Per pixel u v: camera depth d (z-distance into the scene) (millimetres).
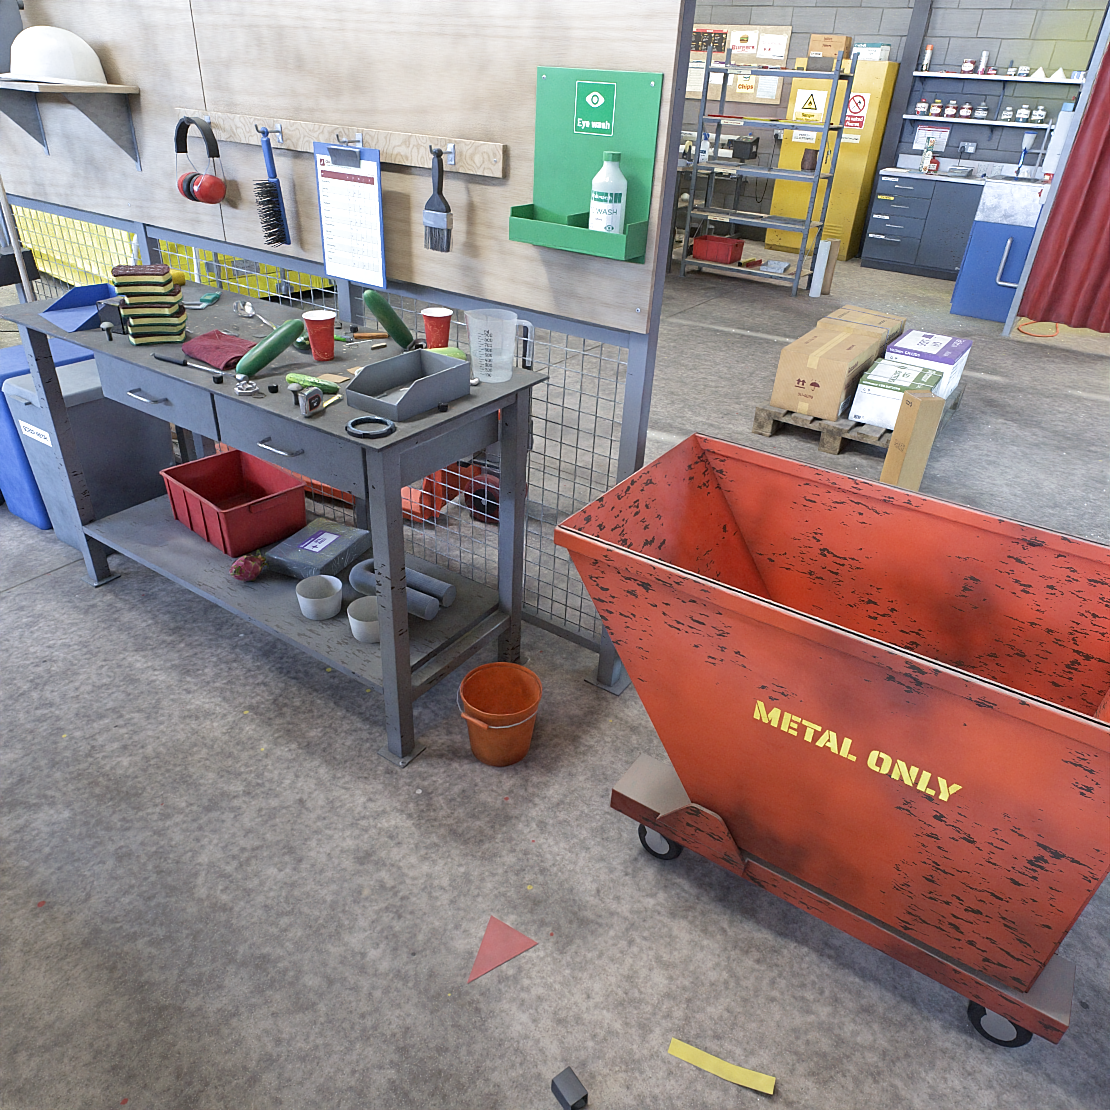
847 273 7987
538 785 2054
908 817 1383
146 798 1955
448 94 1877
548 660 2493
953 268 7835
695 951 1684
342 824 1918
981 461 4031
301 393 1678
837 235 8452
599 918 1739
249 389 1800
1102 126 5387
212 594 2321
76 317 2238
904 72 7859
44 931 1649
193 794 1973
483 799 2006
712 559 1929
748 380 4946
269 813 1935
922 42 7785
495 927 1706
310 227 2290
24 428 2697
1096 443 4326
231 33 2165
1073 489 3795
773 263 7304
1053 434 4410
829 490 1881
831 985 1635
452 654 2180
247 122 2241
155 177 2578
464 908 1743
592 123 1707
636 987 1611
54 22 2549
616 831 1941
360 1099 1412
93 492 2749
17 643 2434
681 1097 1441
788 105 8225
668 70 1586
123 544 2530
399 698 2001
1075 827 1224
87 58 2386
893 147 8160
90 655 2403
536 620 2459
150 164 2566
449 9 1791
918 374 4011
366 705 2277
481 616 2305
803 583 2016
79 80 2374
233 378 1893
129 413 2758
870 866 1470
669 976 1634
